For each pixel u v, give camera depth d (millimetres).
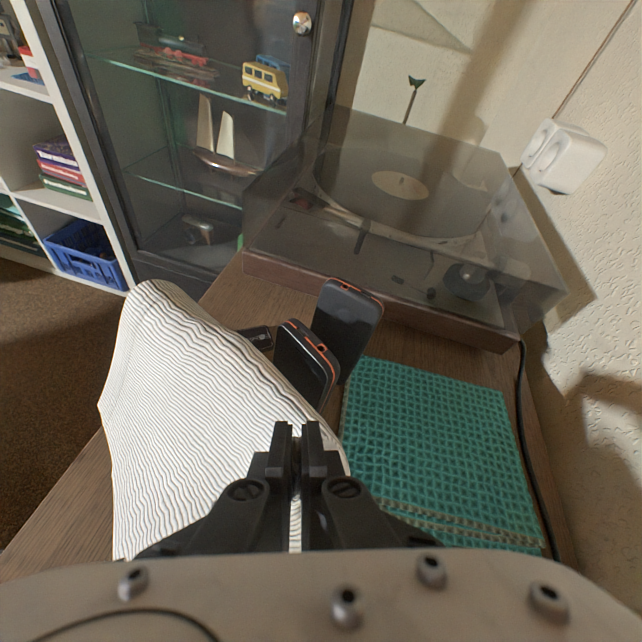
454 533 239
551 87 586
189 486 178
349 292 224
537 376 384
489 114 860
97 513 212
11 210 1195
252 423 173
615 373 287
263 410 170
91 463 230
